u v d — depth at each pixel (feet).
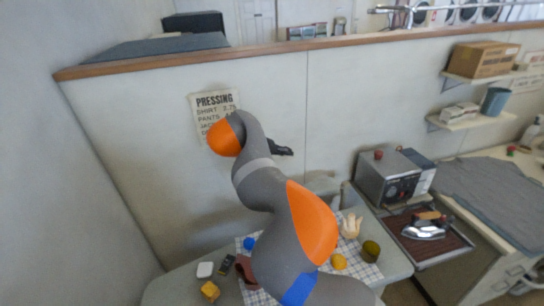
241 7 17.082
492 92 4.252
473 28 3.764
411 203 4.336
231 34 17.632
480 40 3.970
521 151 5.483
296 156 4.312
